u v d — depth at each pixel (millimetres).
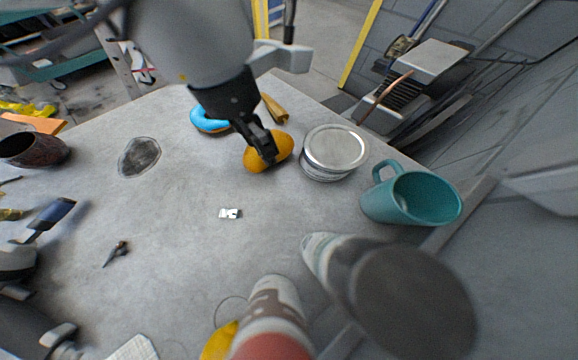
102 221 301
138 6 105
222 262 266
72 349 214
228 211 266
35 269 271
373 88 1423
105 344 228
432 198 241
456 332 80
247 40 147
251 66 187
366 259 94
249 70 178
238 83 171
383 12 1040
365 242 112
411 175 237
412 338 79
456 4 830
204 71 141
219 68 142
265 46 195
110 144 377
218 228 289
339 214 292
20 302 234
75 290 256
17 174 351
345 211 294
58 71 1649
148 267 266
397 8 985
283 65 184
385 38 1124
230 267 262
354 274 92
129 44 1400
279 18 2169
